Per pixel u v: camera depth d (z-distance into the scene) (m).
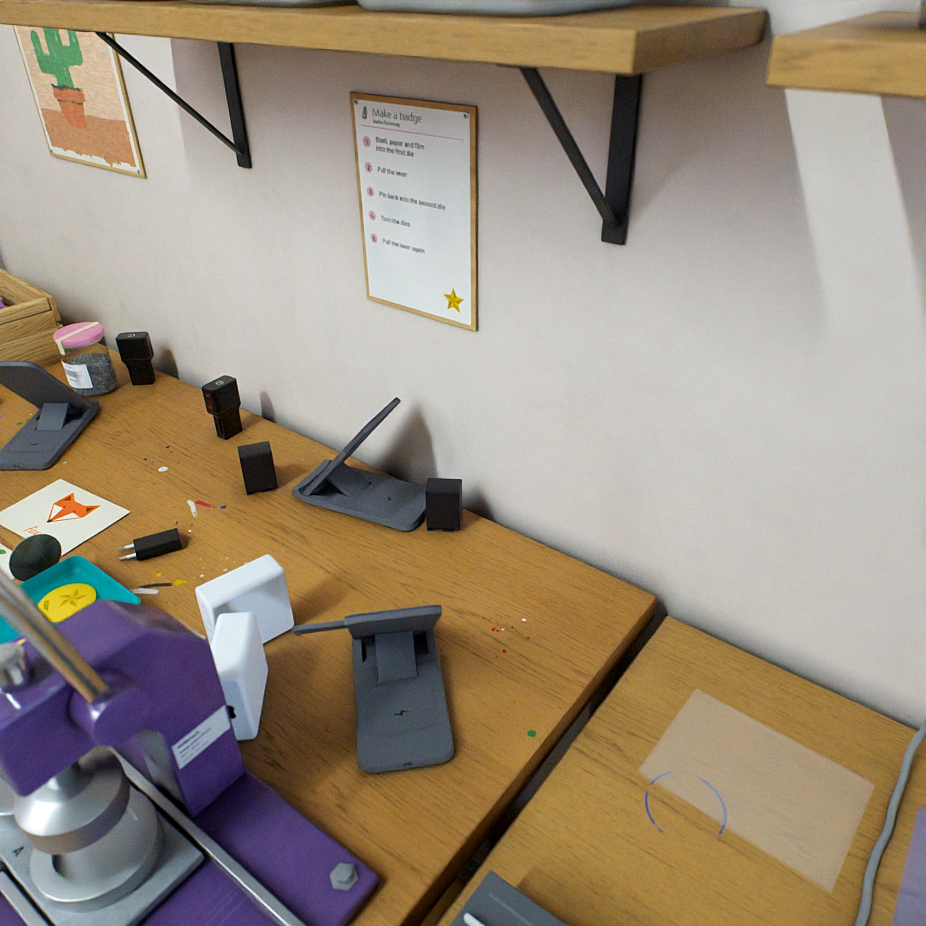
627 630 0.777
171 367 1.274
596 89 0.628
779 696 0.731
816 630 0.735
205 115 0.937
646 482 0.779
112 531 0.917
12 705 0.442
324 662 0.745
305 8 0.567
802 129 0.550
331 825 0.606
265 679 0.717
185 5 0.614
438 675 0.716
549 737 0.678
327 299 0.953
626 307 0.702
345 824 0.607
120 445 1.078
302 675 0.732
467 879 1.244
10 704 0.442
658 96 0.600
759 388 0.659
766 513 0.710
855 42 0.343
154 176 1.059
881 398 0.601
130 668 0.493
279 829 0.589
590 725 0.706
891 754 0.677
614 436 0.777
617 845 0.611
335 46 0.519
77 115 1.099
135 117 1.024
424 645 0.756
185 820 0.585
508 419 0.857
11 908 0.542
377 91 0.763
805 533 0.695
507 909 0.534
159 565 0.866
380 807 0.619
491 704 0.702
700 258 0.639
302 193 0.894
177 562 0.870
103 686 0.451
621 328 0.715
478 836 0.614
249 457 0.949
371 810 0.616
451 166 0.744
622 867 0.596
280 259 0.974
